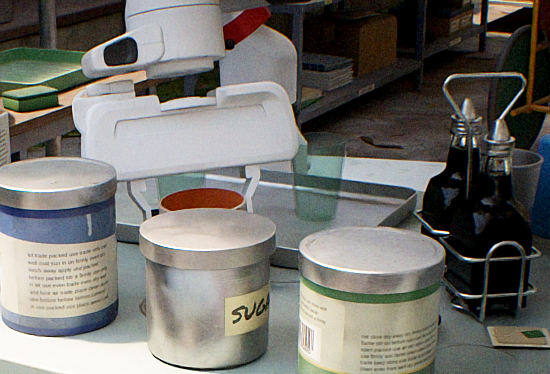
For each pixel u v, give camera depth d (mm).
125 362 1042
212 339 1008
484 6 6161
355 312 917
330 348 939
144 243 1007
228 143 1173
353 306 916
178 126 1167
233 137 1174
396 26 5280
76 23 5033
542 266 1221
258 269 1002
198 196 1204
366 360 930
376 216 1367
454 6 6037
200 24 1133
